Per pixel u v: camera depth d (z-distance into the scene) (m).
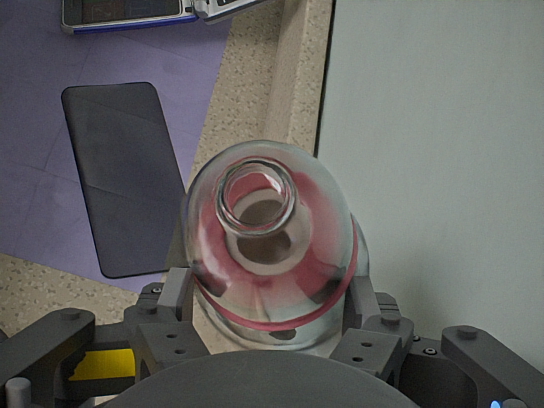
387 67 0.470
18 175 0.588
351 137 0.504
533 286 0.261
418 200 0.373
